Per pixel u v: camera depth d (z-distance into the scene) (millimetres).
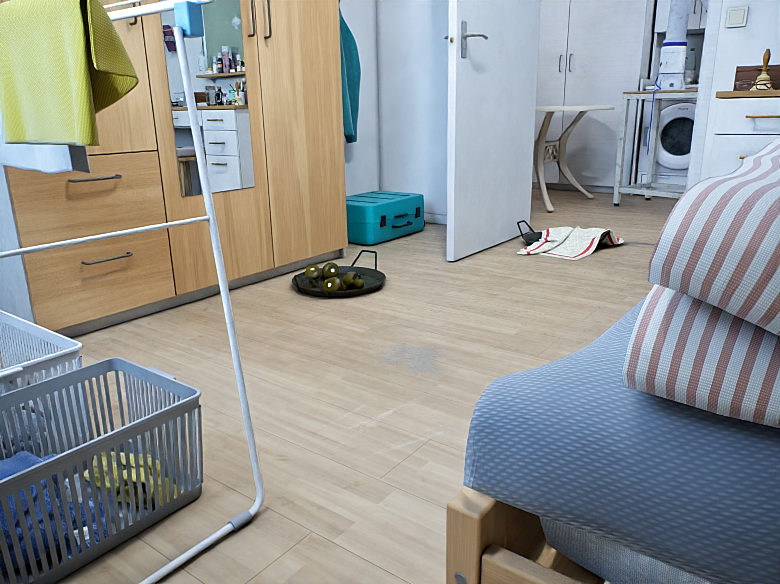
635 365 460
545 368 573
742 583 436
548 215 4144
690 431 465
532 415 516
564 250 3060
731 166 2465
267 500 1172
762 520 416
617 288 2475
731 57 2767
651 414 486
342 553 1028
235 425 1454
